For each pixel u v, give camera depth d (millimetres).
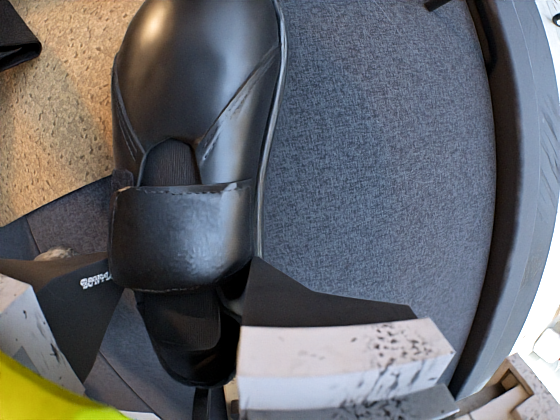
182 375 97
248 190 83
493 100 128
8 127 103
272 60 82
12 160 111
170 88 69
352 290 162
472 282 173
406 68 119
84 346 55
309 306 53
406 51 115
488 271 175
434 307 176
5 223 125
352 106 125
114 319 159
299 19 108
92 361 57
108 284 75
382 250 154
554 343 1169
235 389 168
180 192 71
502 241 153
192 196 73
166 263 69
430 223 151
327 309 51
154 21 64
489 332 173
